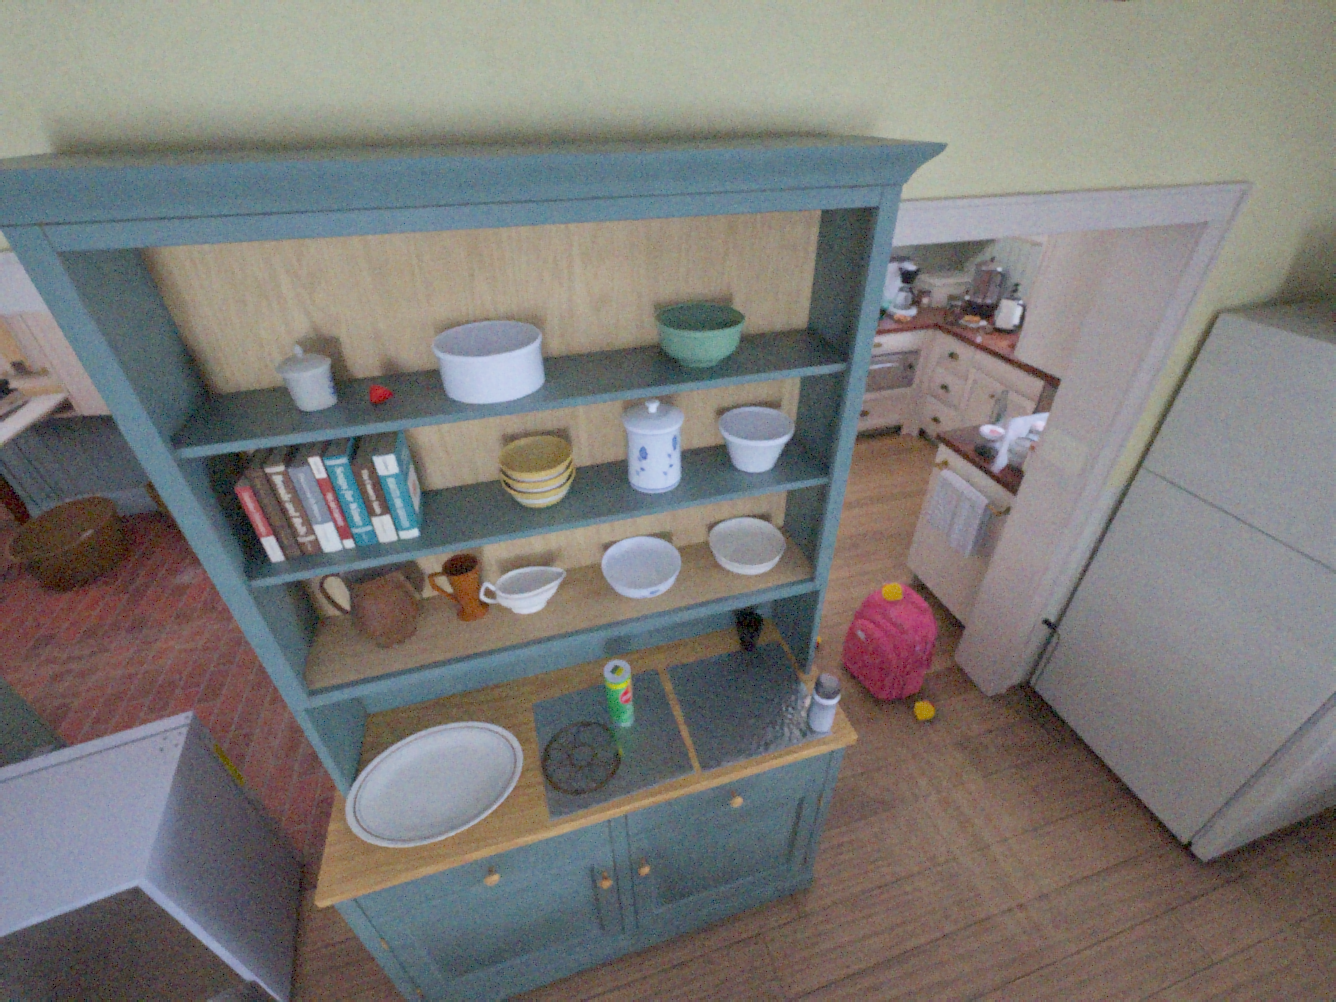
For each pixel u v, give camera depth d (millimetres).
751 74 1047
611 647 1697
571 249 1087
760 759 1450
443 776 1408
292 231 757
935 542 2945
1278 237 1649
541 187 805
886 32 1075
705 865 1689
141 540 3577
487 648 1276
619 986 1769
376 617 1200
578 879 1512
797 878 1929
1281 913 1919
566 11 924
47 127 825
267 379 1053
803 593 1572
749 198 905
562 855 1422
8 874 1263
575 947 1725
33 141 828
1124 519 2077
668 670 1676
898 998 1742
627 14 949
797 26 1028
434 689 1580
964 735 2459
